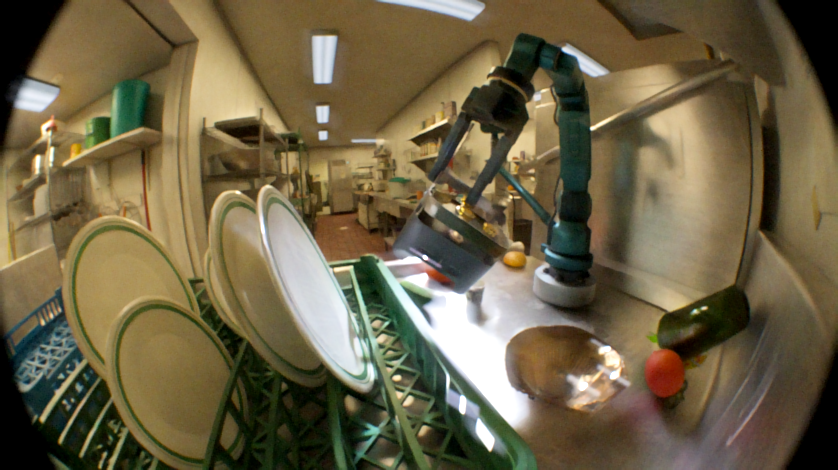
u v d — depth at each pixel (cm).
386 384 19.6
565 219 47.5
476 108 27.3
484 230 30.7
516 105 26.5
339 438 13.7
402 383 29.6
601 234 53.9
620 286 49.2
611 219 50.6
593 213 55.5
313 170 1184.1
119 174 85.5
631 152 42.4
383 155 573.7
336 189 830.4
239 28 123.0
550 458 16.7
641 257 43.5
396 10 147.1
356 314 43.3
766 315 6.3
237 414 15.8
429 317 46.2
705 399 14.2
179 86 83.4
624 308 42.0
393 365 30.3
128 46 42.5
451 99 278.2
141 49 53.0
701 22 10.8
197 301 33.5
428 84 325.3
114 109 56.0
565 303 45.7
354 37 184.2
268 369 27.5
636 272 44.7
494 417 15.1
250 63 187.1
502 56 225.0
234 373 18.3
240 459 14.2
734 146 18.9
